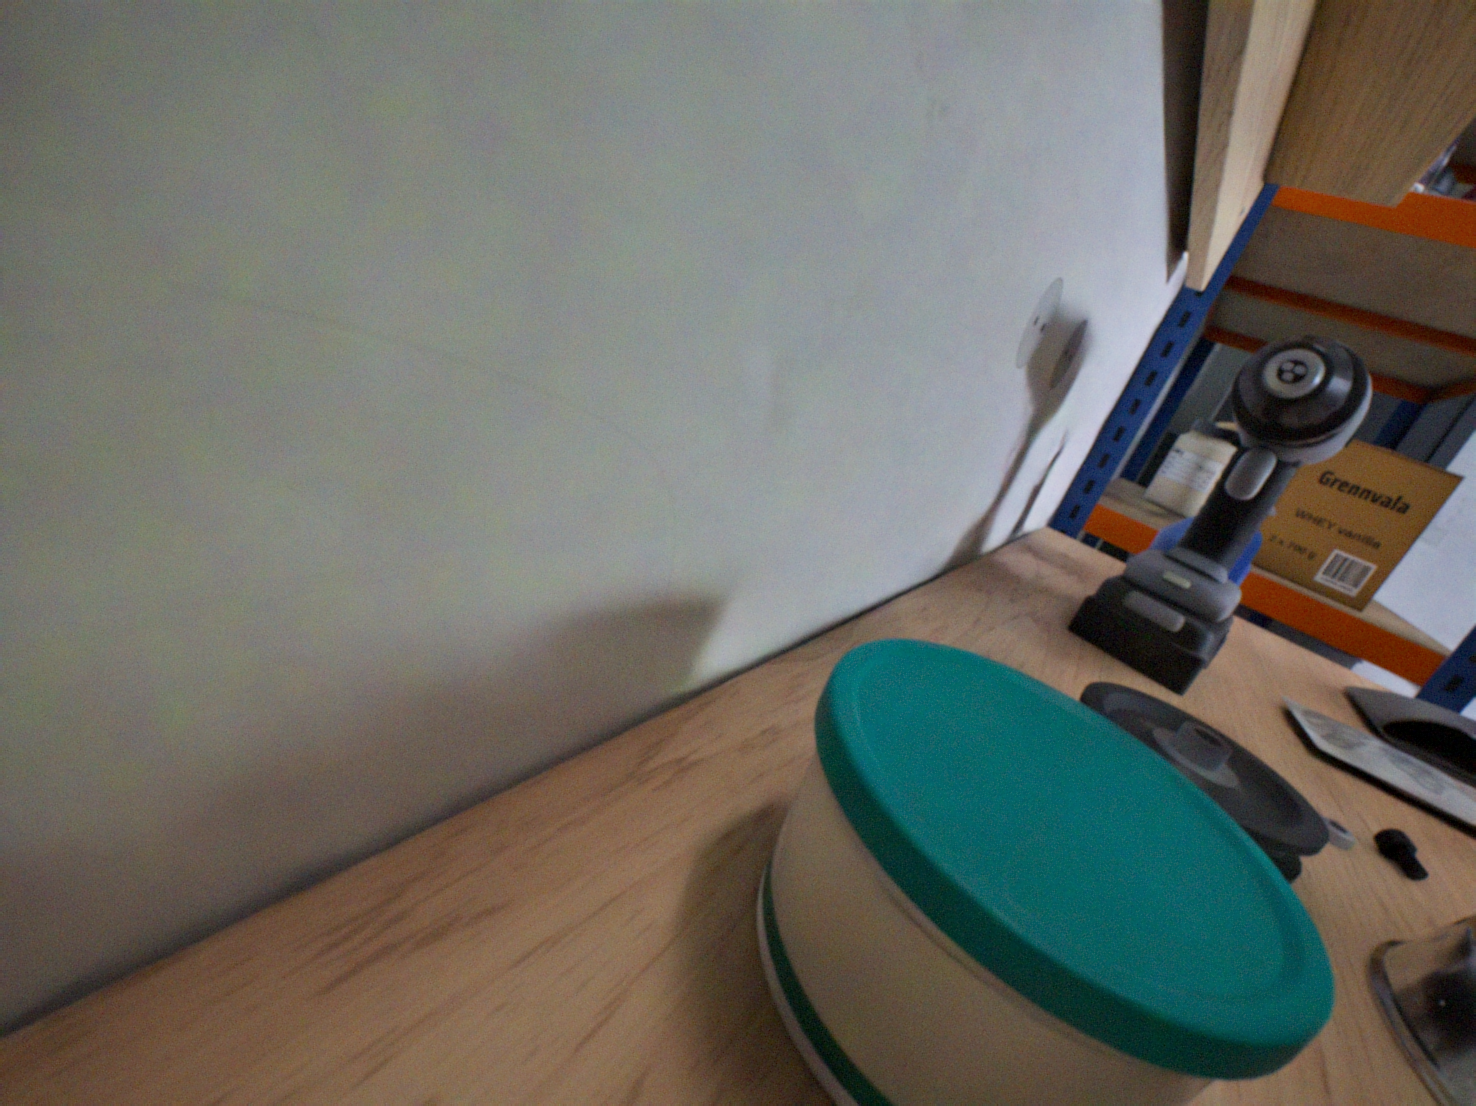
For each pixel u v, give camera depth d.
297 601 0.097
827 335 0.183
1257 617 1.574
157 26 0.060
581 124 0.097
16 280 0.061
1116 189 0.349
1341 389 0.321
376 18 0.072
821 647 0.286
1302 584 0.800
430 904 0.125
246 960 0.107
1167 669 0.404
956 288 0.240
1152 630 0.411
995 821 0.116
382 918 0.120
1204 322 1.491
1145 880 0.116
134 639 0.083
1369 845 0.303
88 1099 0.086
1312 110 0.482
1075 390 0.551
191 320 0.072
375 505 0.100
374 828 0.134
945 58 0.163
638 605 0.172
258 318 0.077
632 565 0.161
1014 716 0.157
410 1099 0.098
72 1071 0.088
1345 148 0.514
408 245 0.086
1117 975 0.090
